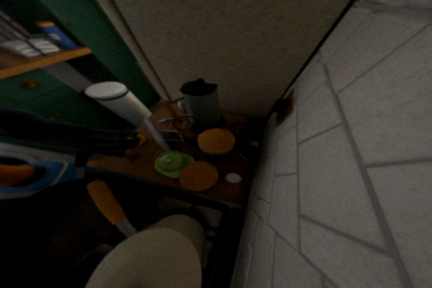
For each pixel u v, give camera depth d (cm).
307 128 17.5
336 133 11.9
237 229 27.5
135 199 32.7
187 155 39.0
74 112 102.0
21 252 22.3
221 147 25.4
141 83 150.3
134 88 144.2
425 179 5.7
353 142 10.0
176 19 26.7
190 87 30.3
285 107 30.4
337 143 11.4
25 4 73.8
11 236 22.8
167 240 17.6
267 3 21.2
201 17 25.3
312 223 10.8
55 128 15.2
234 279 21.8
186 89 30.0
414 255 5.2
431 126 6.1
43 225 25.1
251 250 19.8
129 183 31.7
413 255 5.2
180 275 15.3
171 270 15.3
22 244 23.1
